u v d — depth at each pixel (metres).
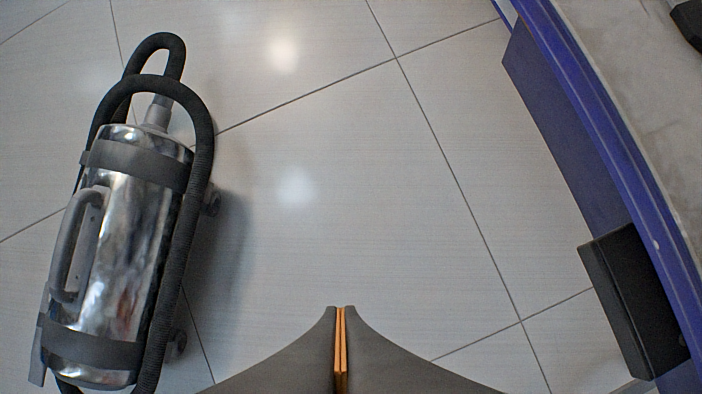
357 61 1.038
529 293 0.891
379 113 1.006
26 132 1.107
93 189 0.723
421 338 0.896
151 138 0.780
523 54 0.340
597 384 0.837
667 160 0.176
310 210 0.976
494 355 0.874
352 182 0.979
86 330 0.708
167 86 0.836
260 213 0.986
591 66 0.189
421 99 1.002
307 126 1.017
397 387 0.080
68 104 1.107
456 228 0.935
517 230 0.920
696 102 0.180
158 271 0.800
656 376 0.256
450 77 1.006
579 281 0.885
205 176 0.838
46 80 1.135
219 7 1.114
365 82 1.025
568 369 0.851
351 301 0.926
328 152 0.999
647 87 0.184
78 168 1.062
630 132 0.181
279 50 1.066
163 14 1.130
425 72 1.015
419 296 0.914
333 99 1.024
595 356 0.850
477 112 0.982
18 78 1.152
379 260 0.938
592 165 0.307
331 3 1.079
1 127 1.123
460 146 0.970
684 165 0.175
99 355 0.712
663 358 0.258
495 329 0.885
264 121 1.031
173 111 1.063
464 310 0.899
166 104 0.871
